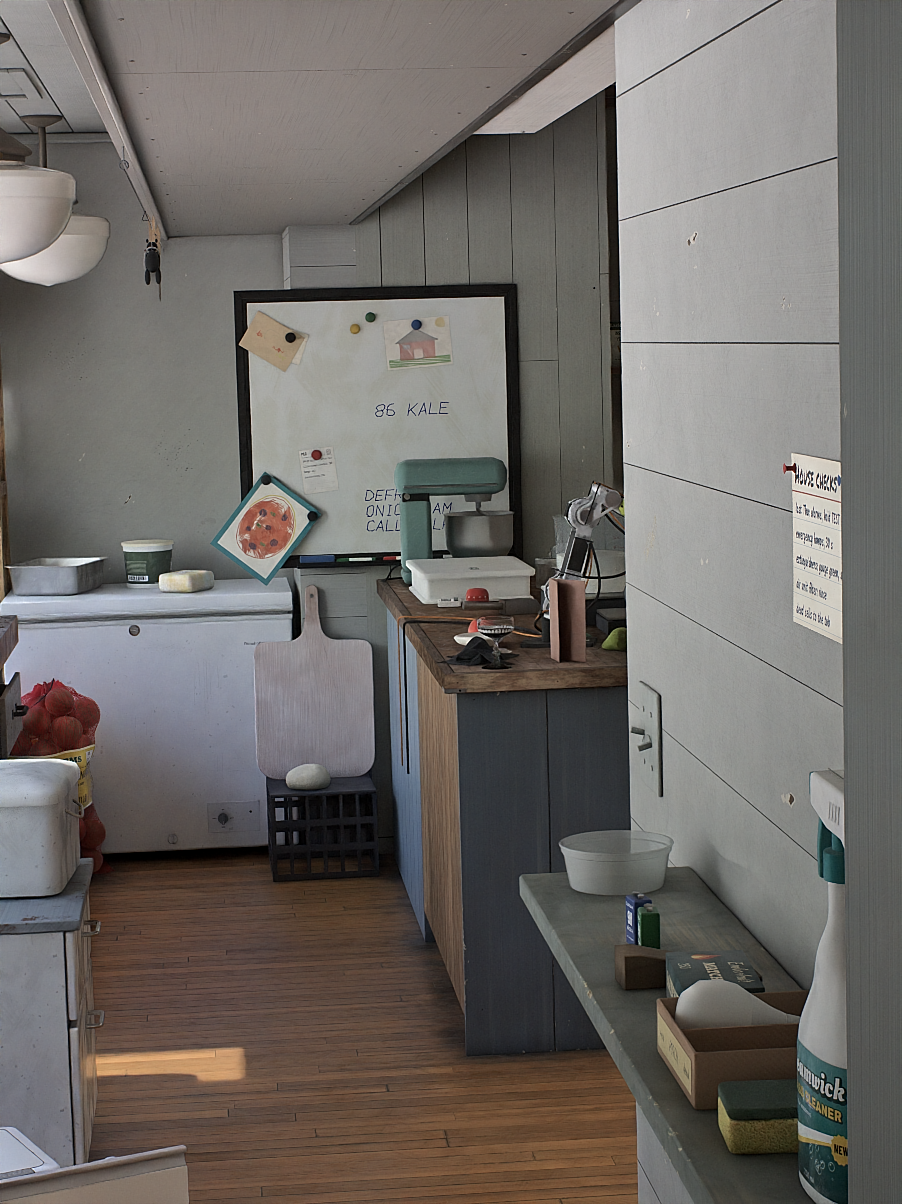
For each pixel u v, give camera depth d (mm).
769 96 2075
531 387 7902
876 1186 828
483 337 7864
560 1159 5010
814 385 1958
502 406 7893
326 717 7880
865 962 829
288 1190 4871
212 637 7938
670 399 2571
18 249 5586
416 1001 6228
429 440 7881
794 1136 1657
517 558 7469
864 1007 832
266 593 7938
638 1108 2948
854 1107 846
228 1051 5835
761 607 2179
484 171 7815
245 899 7415
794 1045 1834
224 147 4558
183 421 8427
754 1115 1655
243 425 7812
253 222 7508
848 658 831
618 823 5718
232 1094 5501
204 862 7957
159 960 6711
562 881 2499
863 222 797
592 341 7907
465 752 5665
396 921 7084
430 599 7098
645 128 2656
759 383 2153
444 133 4377
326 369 7824
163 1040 5942
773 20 2050
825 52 1885
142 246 8352
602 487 6038
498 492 7921
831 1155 1528
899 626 783
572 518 6043
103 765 7946
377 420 7857
